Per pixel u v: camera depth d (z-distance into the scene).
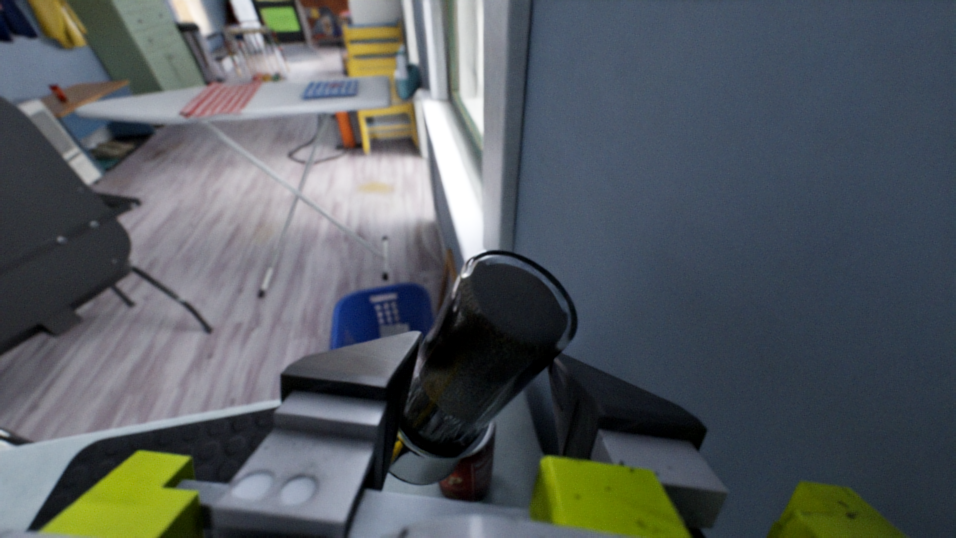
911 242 0.081
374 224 2.260
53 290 1.104
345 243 2.117
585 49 0.206
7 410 1.373
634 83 0.167
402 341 0.125
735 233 0.125
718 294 0.136
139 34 3.414
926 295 0.080
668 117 0.148
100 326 1.674
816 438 0.108
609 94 0.188
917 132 0.077
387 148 3.137
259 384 1.430
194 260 2.024
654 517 0.058
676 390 0.168
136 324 1.679
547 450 0.415
